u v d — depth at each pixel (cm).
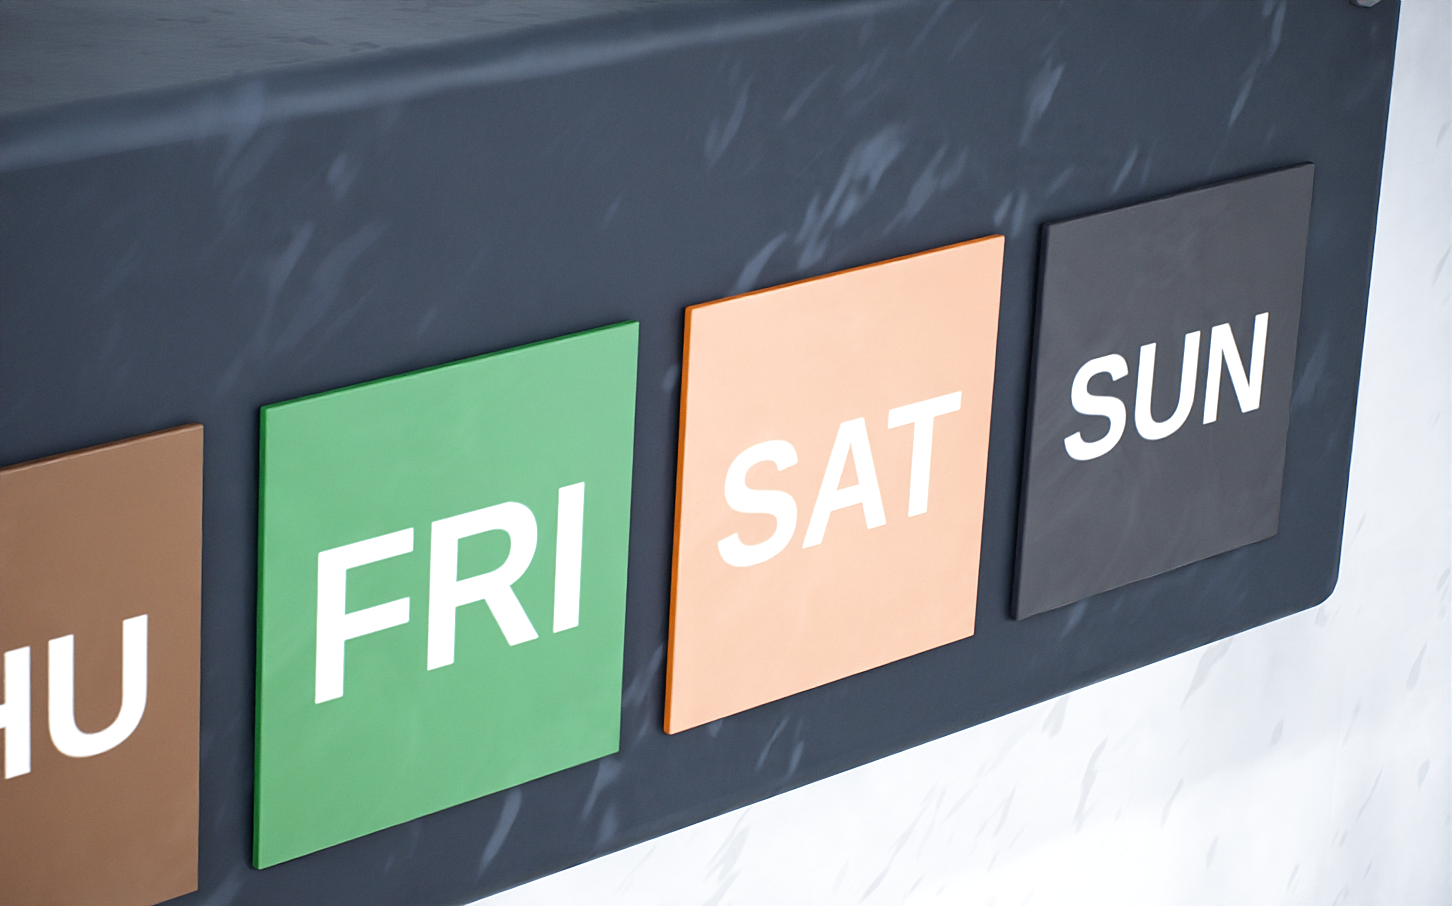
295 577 38.1
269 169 36.8
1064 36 44.0
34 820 36.7
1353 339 49.3
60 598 36.2
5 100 35.4
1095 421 46.0
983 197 43.8
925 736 45.7
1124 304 45.8
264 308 37.2
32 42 37.4
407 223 38.1
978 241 43.7
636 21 39.7
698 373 41.2
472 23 39.0
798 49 41.2
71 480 36.0
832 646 43.8
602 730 41.7
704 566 42.1
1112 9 44.5
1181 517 47.6
